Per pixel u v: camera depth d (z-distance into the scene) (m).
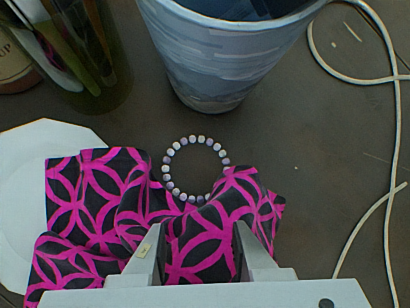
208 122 0.253
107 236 0.241
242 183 0.223
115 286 0.127
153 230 0.169
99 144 0.235
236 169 0.233
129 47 0.233
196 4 0.193
